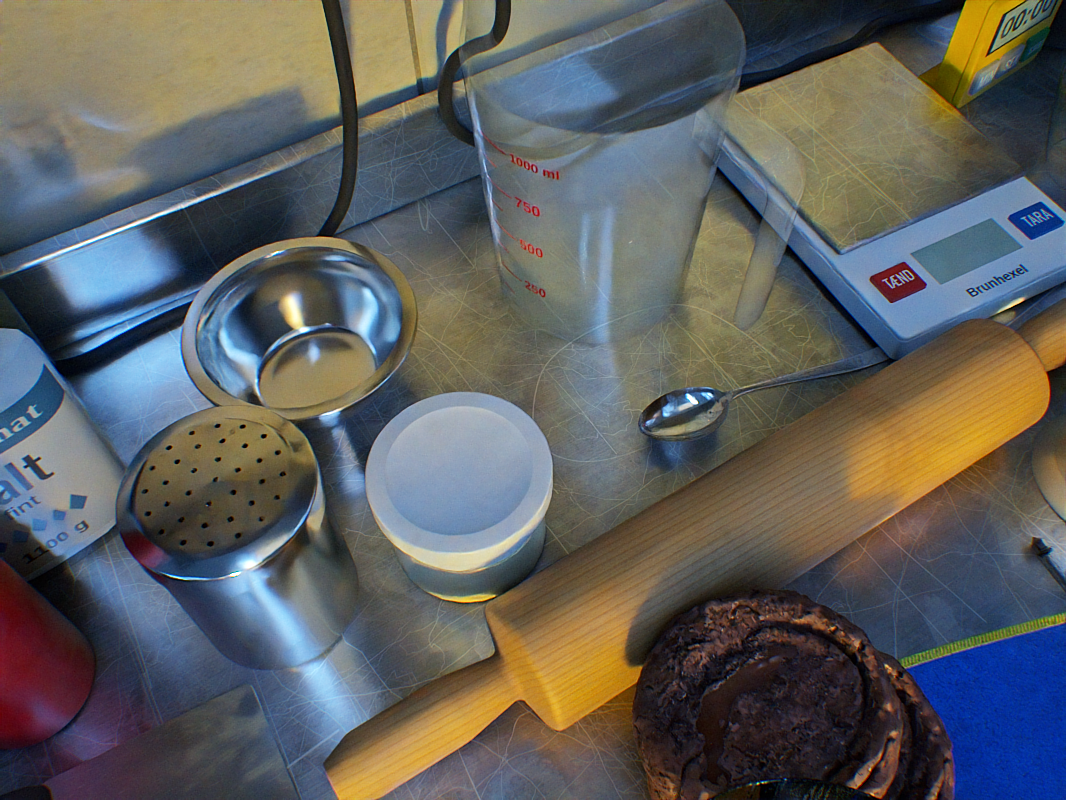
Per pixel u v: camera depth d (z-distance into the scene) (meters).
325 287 0.502
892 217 0.510
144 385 0.494
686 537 0.379
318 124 0.518
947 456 0.413
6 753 0.393
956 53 0.576
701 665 0.349
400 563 0.430
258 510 0.339
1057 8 0.592
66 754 0.392
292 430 0.360
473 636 0.416
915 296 0.489
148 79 0.452
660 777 0.330
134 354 0.506
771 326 0.507
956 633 0.413
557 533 0.443
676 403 0.472
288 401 0.486
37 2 0.403
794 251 0.531
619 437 0.471
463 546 0.376
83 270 0.480
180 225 0.490
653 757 0.332
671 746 0.332
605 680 0.364
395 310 0.484
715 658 0.351
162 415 0.484
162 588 0.432
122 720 0.400
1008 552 0.433
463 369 0.496
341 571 0.395
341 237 0.549
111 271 0.489
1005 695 0.395
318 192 0.520
